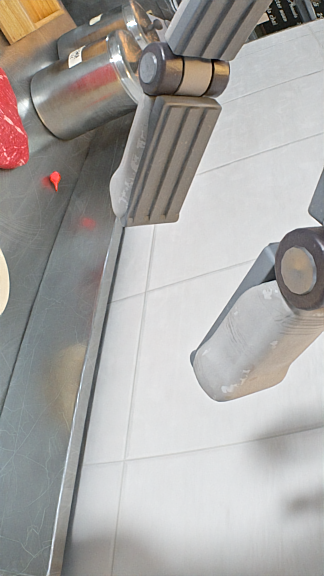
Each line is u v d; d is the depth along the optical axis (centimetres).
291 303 7.1
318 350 39.5
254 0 8.1
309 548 29.1
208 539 32.8
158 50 9.2
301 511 31.2
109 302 56.3
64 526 36.8
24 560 34.5
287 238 7.0
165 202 12.0
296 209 52.4
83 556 35.9
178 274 54.1
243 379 8.9
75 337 50.3
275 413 37.5
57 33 83.0
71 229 66.1
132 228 64.5
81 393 45.1
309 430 35.2
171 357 46.5
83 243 62.1
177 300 51.4
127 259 60.3
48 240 65.0
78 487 40.9
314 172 55.3
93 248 60.1
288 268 7.0
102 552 35.5
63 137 73.9
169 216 12.4
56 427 43.0
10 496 39.8
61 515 36.9
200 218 59.2
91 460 42.4
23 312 56.2
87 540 36.8
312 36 84.0
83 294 54.7
